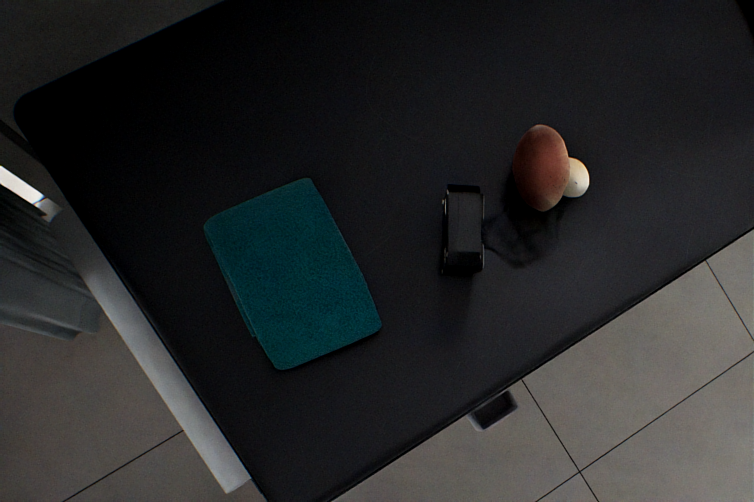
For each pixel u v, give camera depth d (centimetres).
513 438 176.1
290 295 94.2
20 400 154.9
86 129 94.6
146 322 109.2
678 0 113.0
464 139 104.7
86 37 106.6
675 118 111.7
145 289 95.1
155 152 96.2
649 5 111.9
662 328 185.4
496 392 104.9
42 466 155.1
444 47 104.9
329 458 98.6
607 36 110.1
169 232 96.0
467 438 173.8
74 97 94.5
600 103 109.4
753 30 115.2
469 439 173.9
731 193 112.8
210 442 110.5
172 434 160.6
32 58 104.2
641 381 183.5
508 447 175.7
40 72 107.7
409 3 104.1
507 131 106.2
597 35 109.8
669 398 184.8
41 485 154.9
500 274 104.7
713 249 112.3
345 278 95.8
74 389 157.1
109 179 94.8
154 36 97.1
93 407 157.7
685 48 112.7
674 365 185.5
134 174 95.5
